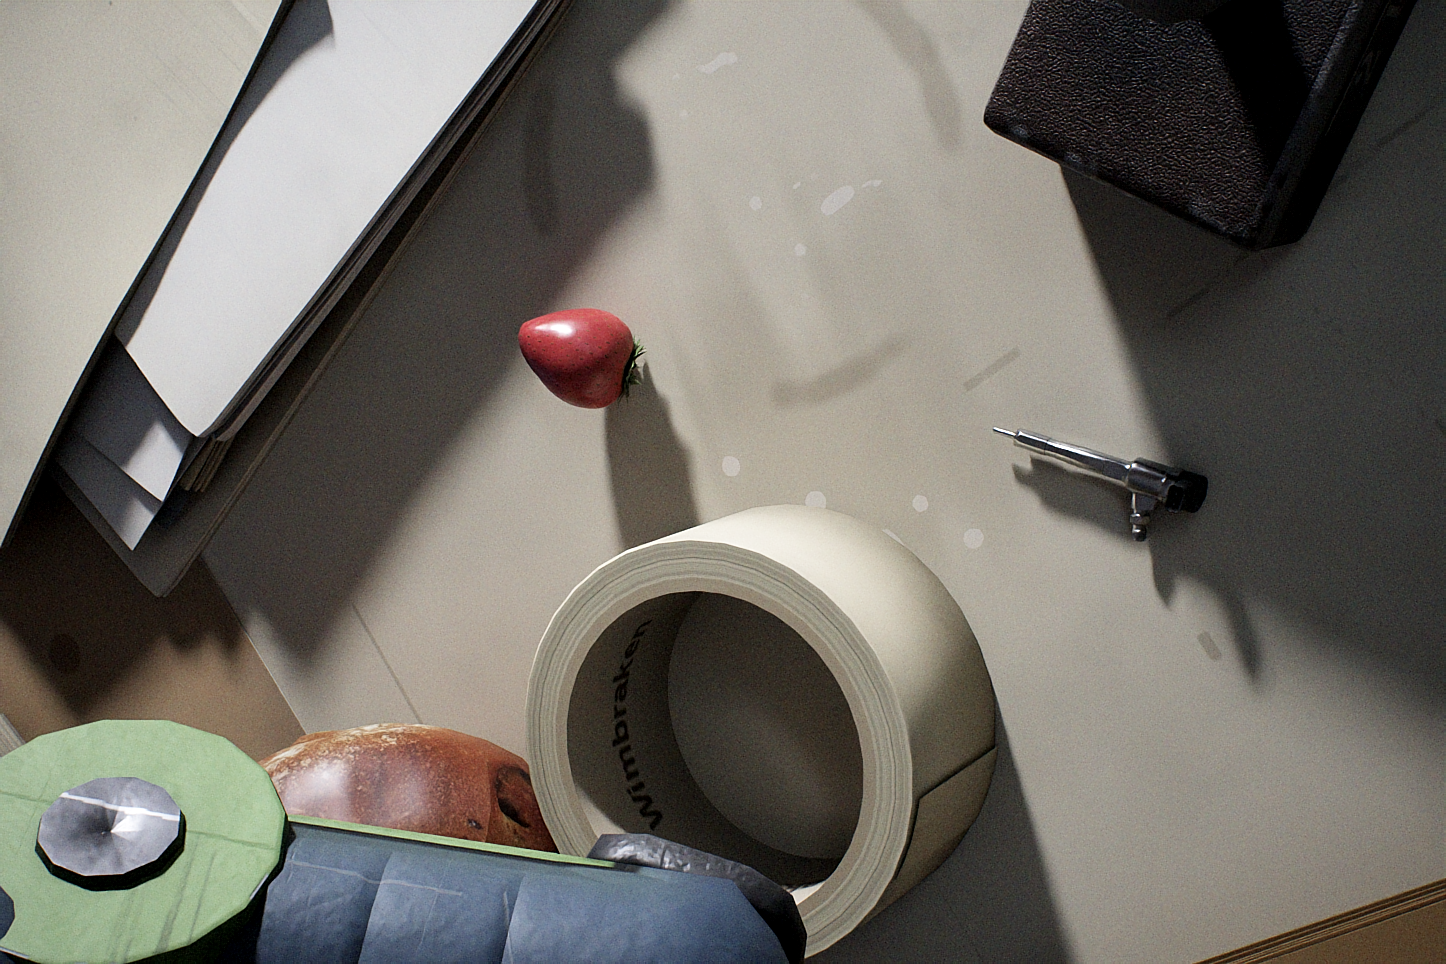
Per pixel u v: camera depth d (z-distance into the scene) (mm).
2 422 638
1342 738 490
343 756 536
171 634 645
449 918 91
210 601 637
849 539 522
